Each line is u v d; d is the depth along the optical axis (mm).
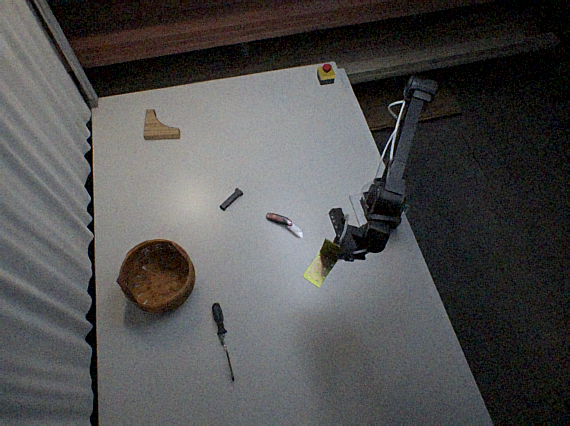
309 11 1898
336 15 1937
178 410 1277
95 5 1918
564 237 2464
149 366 1336
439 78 2982
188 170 1696
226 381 1319
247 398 1297
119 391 1300
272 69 2321
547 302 2274
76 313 1336
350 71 2302
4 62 1157
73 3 1922
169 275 1471
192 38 1845
